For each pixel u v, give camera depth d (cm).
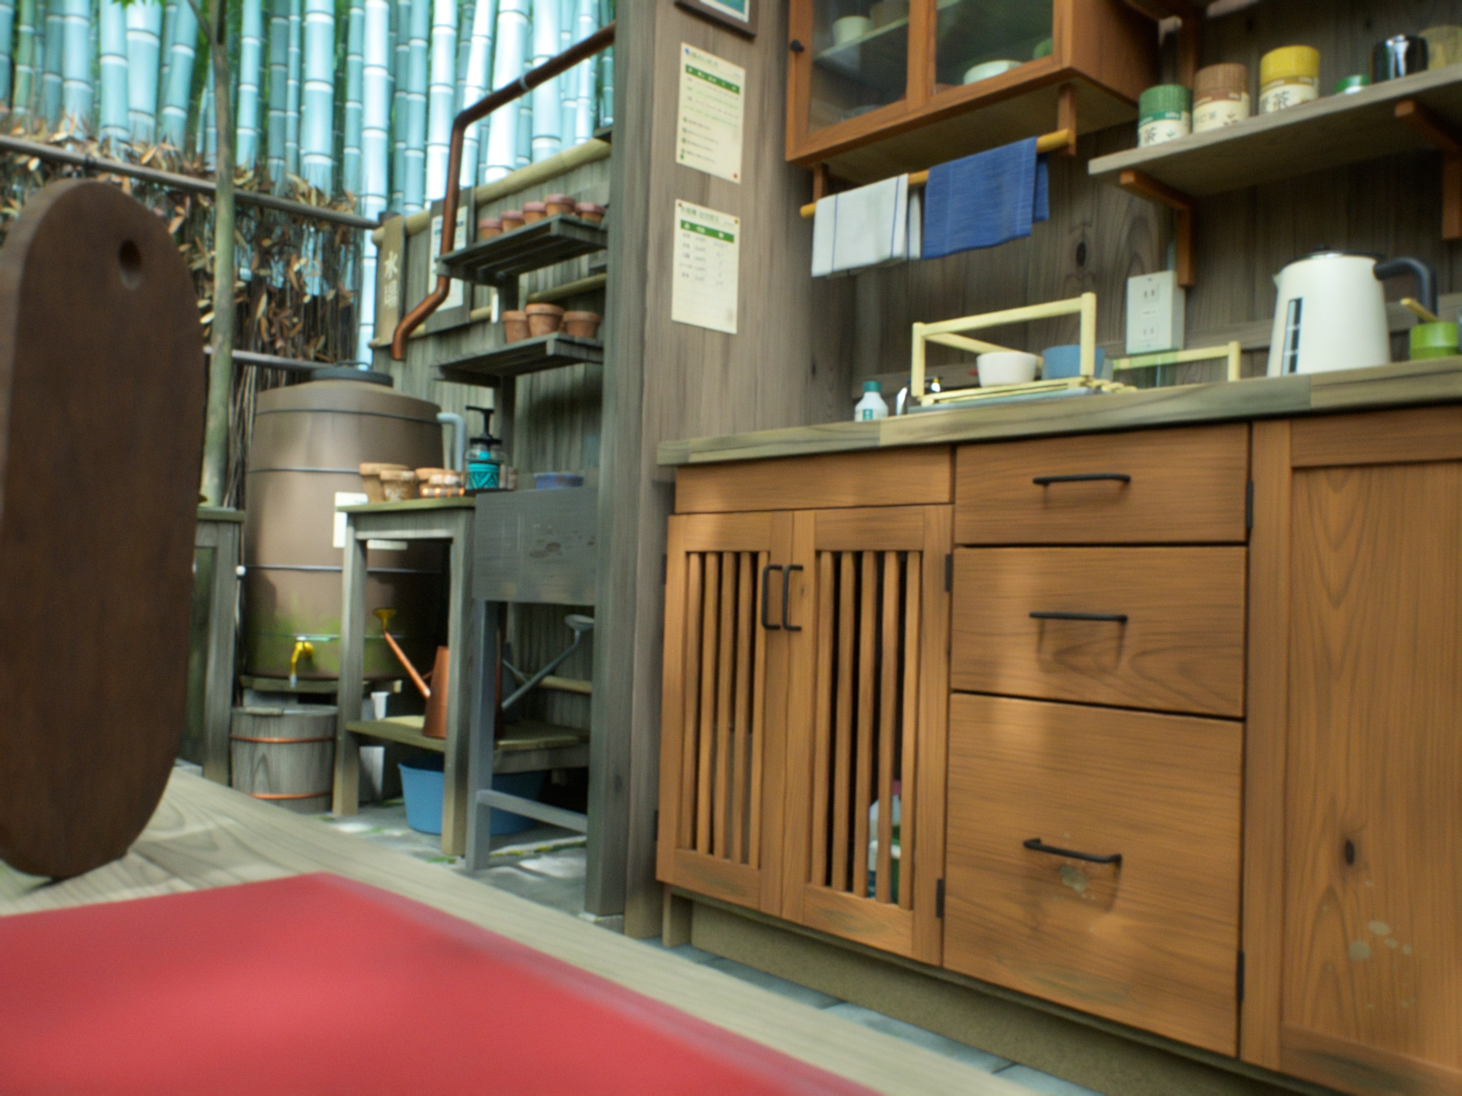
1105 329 207.2
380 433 336.0
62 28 859.6
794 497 187.0
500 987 49.7
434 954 53.9
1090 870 147.1
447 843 271.4
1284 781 130.8
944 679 164.3
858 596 238.2
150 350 77.3
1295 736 130.7
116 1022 44.4
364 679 334.9
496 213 373.2
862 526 176.3
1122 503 146.1
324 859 77.5
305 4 878.5
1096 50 187.9
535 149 611.9
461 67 1030.5
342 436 331.9
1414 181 172.3
